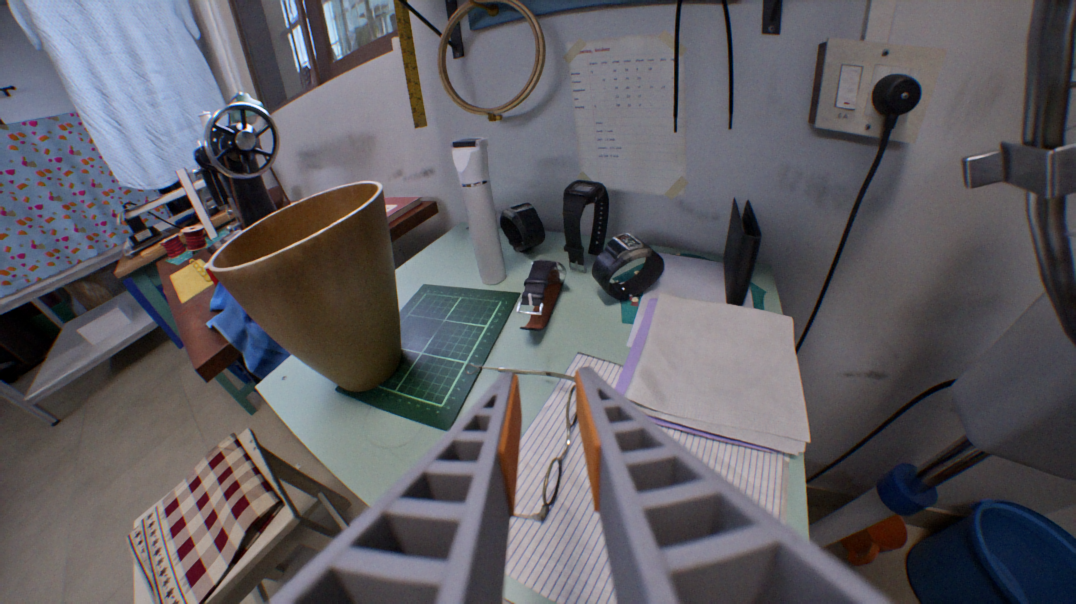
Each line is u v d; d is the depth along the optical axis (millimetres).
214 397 1084
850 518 258
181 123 676
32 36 323
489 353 292
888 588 383
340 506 707
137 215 600
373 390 258
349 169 670
